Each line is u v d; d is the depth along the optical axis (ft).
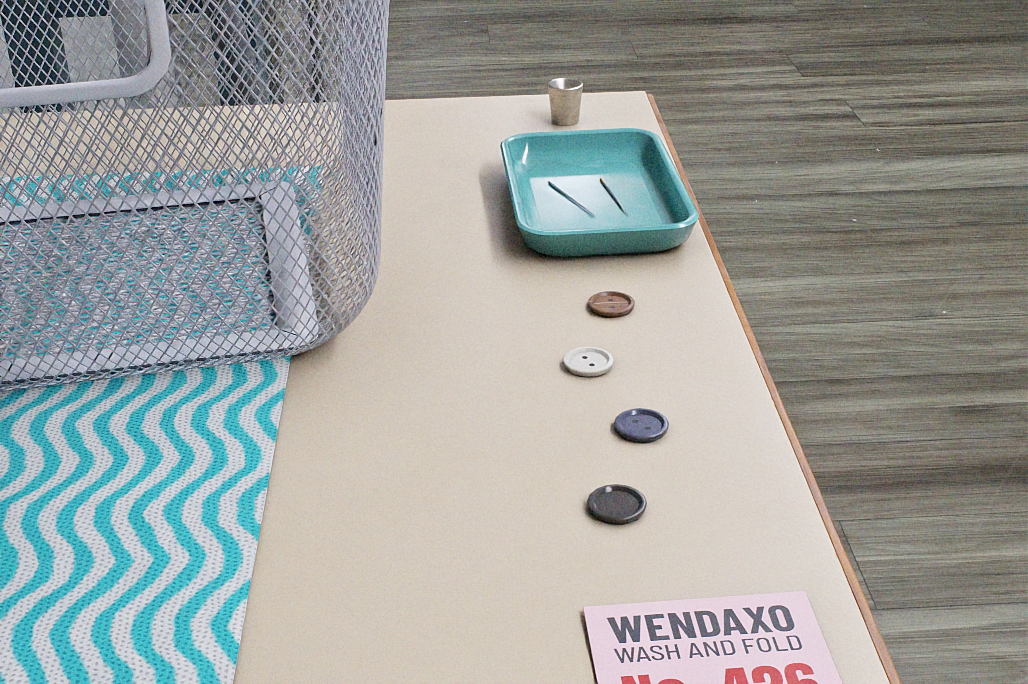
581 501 1.437
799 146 9.830
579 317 1.788
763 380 1.642
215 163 2.183
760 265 8.180
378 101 1.565
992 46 11.747
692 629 1.254
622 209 2.053
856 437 6.558
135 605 1.298
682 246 1.968
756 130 10.123
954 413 6.725
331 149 1.504
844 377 7.041
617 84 11.080
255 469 1.491
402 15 12.916
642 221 2.014
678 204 2.007
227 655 1.236
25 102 1.365
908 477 6.264
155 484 1.470
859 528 5.942
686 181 2.191
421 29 12.511
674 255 1.943
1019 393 6.873
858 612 1.277
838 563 1.340
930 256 8.241
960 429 6.600
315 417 1.590
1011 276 7.991
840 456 6.421
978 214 8.753
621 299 1.817
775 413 1.578
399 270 1.919
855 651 1.231
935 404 6.799
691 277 1.882
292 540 1.389
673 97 10.784
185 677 1.212
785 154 9.702
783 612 1.271
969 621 5.409
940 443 6.499
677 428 1.554
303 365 1.694
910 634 5.350
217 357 1.686
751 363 1.677
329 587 1.323
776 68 11.351
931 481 6.233
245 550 1.368
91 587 1.323
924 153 9.667
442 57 11.782
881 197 9.016
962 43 11.836
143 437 1.551
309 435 1.557
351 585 1.325
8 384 1.659
